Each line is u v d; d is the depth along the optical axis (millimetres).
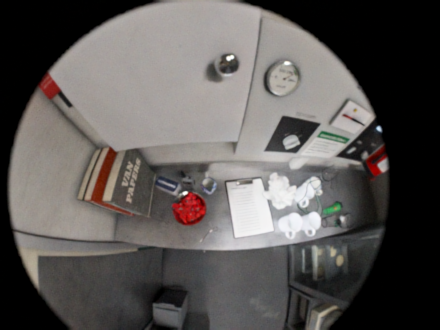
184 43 100
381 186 384
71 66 83
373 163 275
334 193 569
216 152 557
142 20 61
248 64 122
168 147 527
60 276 233
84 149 411
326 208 521
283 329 785
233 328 912
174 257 1331
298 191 549
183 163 636
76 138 359
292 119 257
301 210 564
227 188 652
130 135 263
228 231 571
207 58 120
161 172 719
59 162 294
